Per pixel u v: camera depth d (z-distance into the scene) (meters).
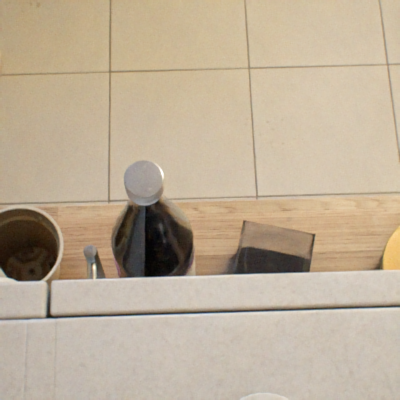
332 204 1.020
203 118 2.074
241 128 2.065
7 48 2.146
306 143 2.051
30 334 0.685
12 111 2.079
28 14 2.183
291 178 2.017
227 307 0.697
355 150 2.044
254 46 2.150
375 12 2.189
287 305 0.697
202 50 2.145
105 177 2.016
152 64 2.130
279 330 0.687
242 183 2.012
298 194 2.002
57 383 0.671
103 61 2.133
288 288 0.702
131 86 2.106
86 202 1.993
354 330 0.688
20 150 2.041
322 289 0.702
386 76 2.120
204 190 2.005
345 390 0.670
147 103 2.089
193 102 2.091
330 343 0.684
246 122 2.071
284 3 2.198
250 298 0.699
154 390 0.669
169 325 0.689
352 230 1.008
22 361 0.677
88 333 0.686
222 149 2.044
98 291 0.701
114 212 1.015
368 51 2.146
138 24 2.173
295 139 2.055
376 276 0.706
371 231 1.007
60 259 0.903
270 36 2.161
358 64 2.132
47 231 0.945
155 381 0.672
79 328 0.687
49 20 2.176
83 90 2.101
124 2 2.197
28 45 2.149
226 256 0.995
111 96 2.096
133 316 0.692
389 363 0.678
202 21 2.177
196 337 0.685
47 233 0.950
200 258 0.994
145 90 2.102
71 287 0.702
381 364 0.678
